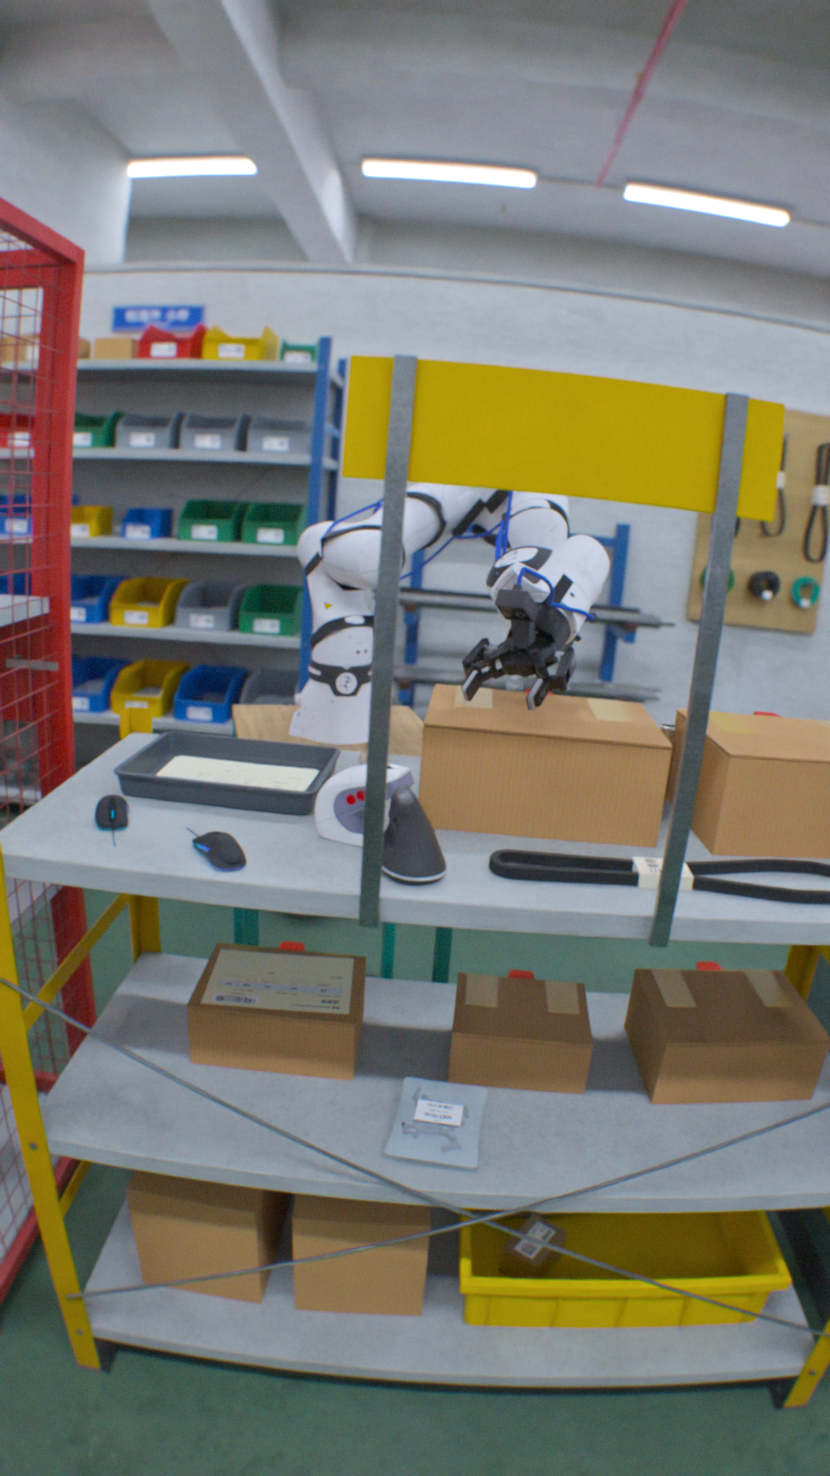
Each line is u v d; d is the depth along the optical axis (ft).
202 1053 3.649
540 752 3.226
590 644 11.039
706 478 2.352
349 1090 3.621
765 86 10.461
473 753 3.239
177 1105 3.372
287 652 11.102
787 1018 3.777
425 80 10.845
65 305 3.874
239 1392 3.504
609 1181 3.010
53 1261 3.244
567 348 10.038
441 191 18.002
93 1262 4.150
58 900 4.588
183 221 20.504
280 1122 3.360
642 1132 3.467
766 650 11.029
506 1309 3.639
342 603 4.876
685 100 10.581
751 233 18.217
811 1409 3.498
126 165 15.724
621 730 3.362
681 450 2.332
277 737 4.946
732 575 10.376
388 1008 4.299
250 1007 3.631
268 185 14.180
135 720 4.216
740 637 10.987
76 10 9.826
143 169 16.161
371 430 2.328
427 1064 3.864
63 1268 3.255
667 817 3.668
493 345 10.041
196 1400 3.417
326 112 13.922
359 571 4.529
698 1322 3.689
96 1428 3.154
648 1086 3.734
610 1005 4.478
